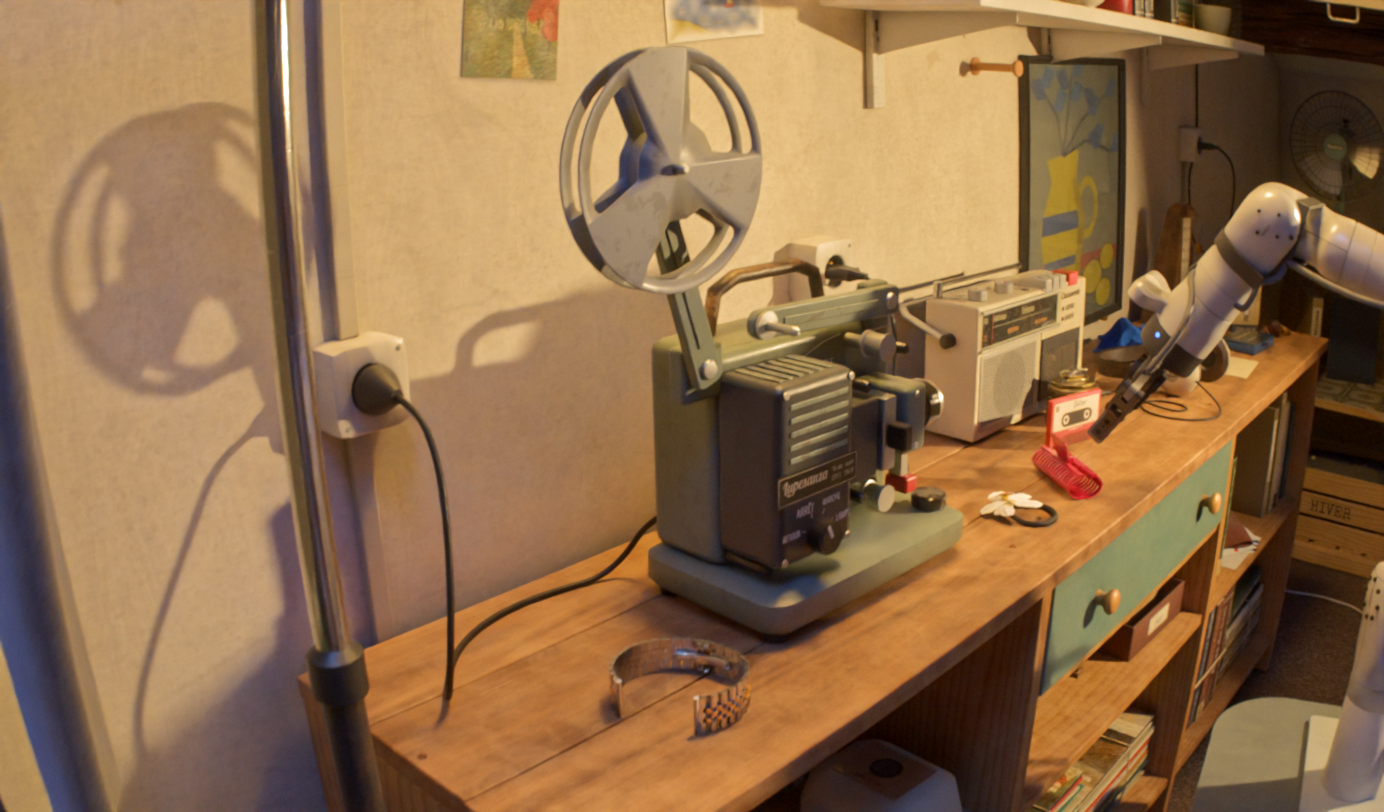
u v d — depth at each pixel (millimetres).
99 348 760
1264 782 1351
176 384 814
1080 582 1176
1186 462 1345
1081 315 1571
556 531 1131
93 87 711
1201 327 1112
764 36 1203
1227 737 1469
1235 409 1543
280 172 555
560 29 1007
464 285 994
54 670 361
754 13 1183
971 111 1532
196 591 857
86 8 689
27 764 757
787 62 1238
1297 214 1013
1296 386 2004
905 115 1418
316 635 635
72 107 702
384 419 915
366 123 888
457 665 945
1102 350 1832
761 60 1207
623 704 885
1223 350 1640
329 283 896
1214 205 2387
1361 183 2633
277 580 912
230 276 830
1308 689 2076
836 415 953
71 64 693
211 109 786
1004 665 1163
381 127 899
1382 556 2507
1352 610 2373
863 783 1136
